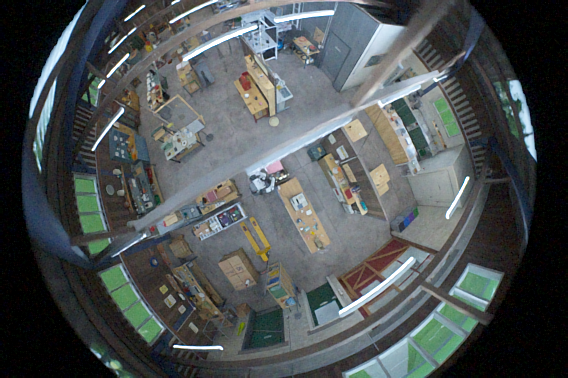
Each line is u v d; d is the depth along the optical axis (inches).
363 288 142.85
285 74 220.77
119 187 134.79
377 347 51.64
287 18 86.79
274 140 53.56
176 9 205.53
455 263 62.52
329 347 44.42
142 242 136.54
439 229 118.79
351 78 186.12
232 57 224.98
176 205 51.24
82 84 56.31
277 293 136.62
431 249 111.04
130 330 43.49
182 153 200.25
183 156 207.82
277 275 156.63
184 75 184.46
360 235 198.35
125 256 99.66
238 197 202.94
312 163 207.49
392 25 82.54
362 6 110.44
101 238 29.03
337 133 137.67
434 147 175.30
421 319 48.41
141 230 52.42
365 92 43.99
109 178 120.64
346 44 136.89
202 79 212.70
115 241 48.75
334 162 172.67
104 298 43.30
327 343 47.68
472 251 52.88
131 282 87.22
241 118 213.09
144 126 213.09
